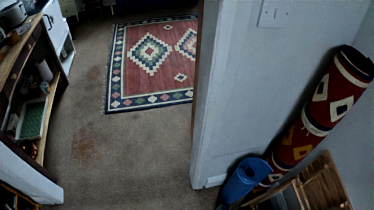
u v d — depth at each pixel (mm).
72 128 1625
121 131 1637
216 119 689
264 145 1044
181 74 2055
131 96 1863
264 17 420
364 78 412
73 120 1678
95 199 1266
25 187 923
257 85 624
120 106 1788
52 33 1616
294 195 1034
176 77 2027
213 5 421
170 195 1331
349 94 471
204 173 1108
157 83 1971
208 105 634
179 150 1554
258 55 524
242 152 1037
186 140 1609
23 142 1176
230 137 860
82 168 1406
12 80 939
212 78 546
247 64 542
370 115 514
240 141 919
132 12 2913
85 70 2085
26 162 987
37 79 1697
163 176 1418
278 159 884
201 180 1206
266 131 908
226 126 777
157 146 1568
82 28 2661
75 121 1672
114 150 1526
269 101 713
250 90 636
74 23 2780
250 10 392
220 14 406
